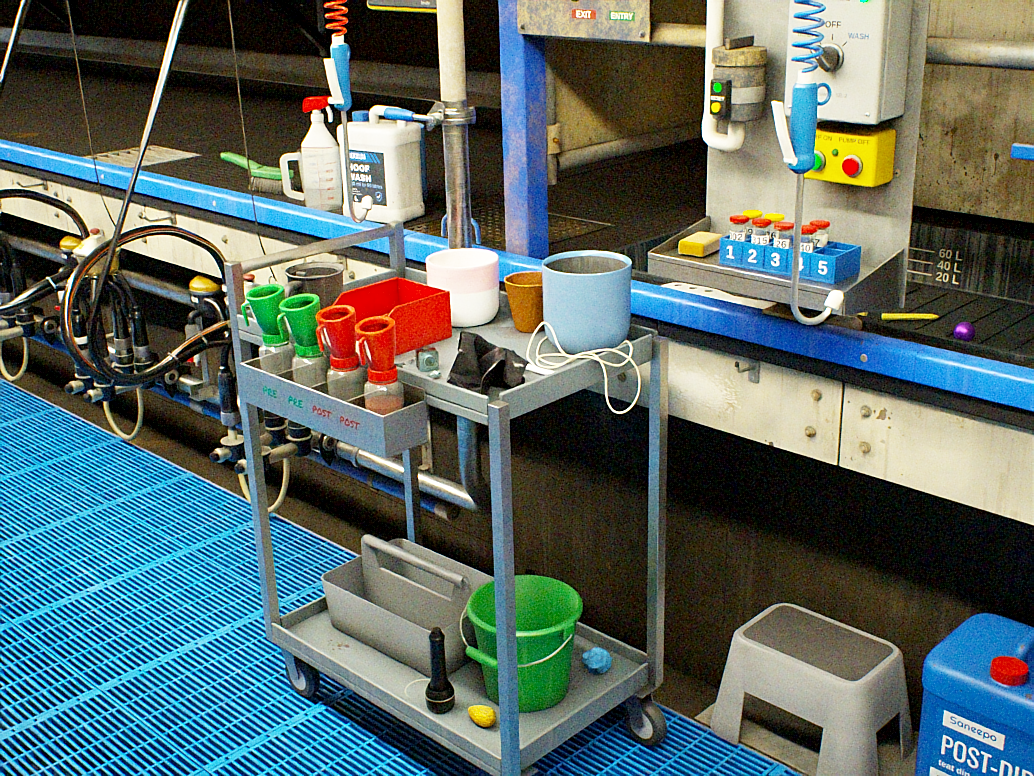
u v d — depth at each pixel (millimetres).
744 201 2247
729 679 2554
